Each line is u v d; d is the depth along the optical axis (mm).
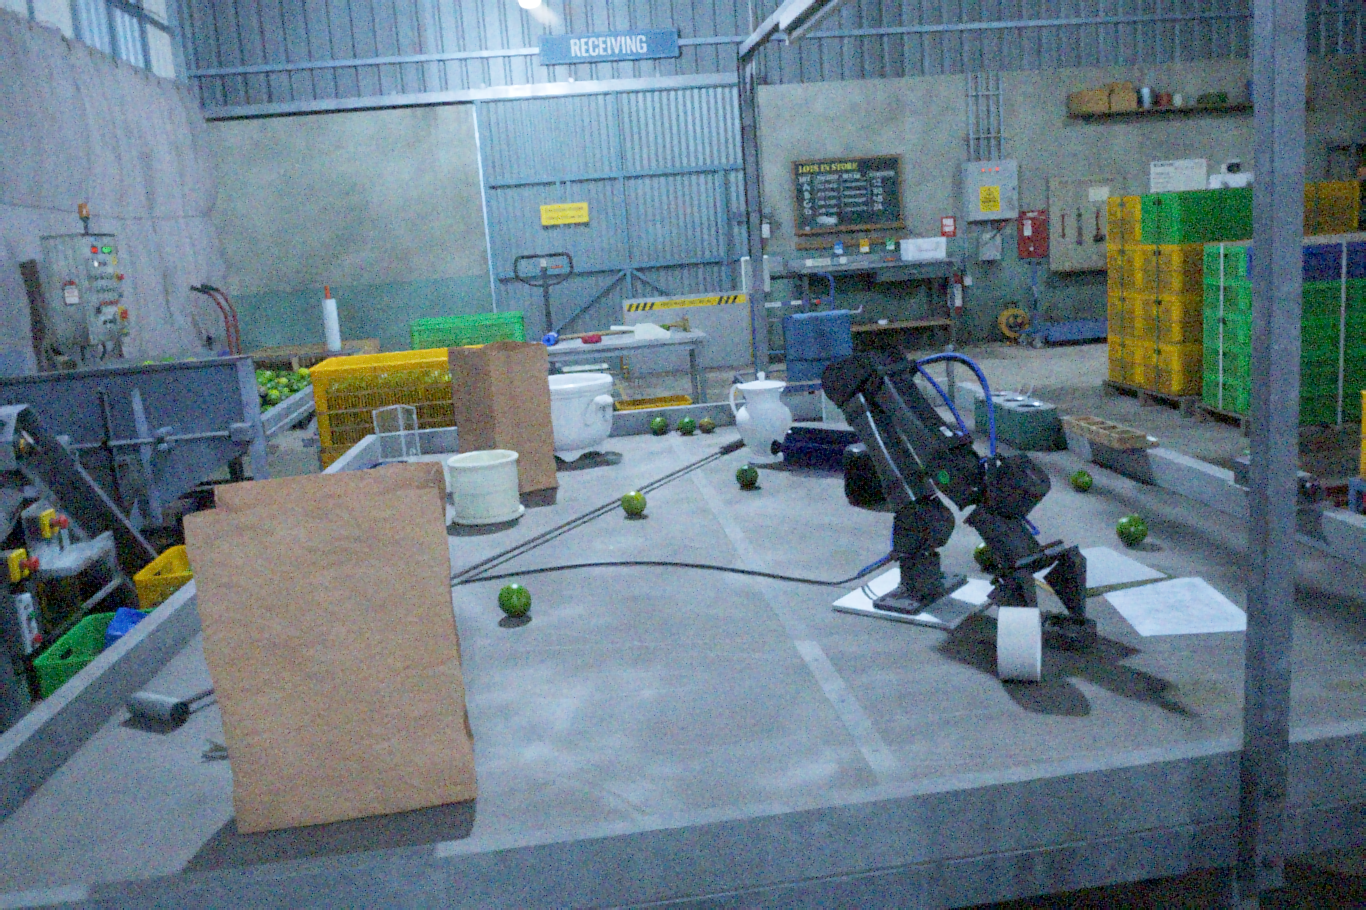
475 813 1224
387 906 1010
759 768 1278
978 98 10947
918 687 1464
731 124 10661
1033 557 1577
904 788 1067
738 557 2102
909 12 10856
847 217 10976
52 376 4062
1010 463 1580
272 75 10276
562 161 10546
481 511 2483
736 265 10916
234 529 1149
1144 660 1491
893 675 1509
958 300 11106
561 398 3042
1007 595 1561
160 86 9277
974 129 10996
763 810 1047
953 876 1073
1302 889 2127
